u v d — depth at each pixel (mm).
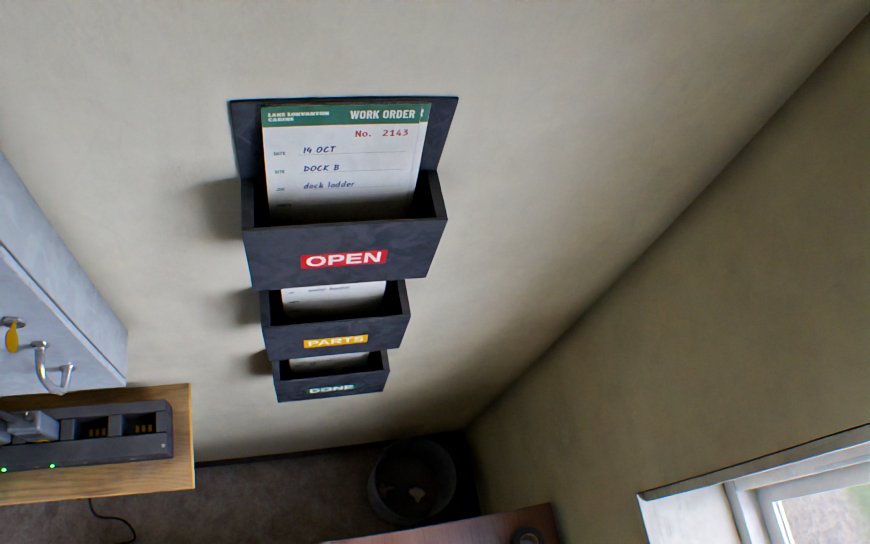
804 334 582
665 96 543
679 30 462
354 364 1024
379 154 527
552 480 1271
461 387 1421
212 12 370
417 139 524
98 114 428
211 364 977
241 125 473
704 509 921
